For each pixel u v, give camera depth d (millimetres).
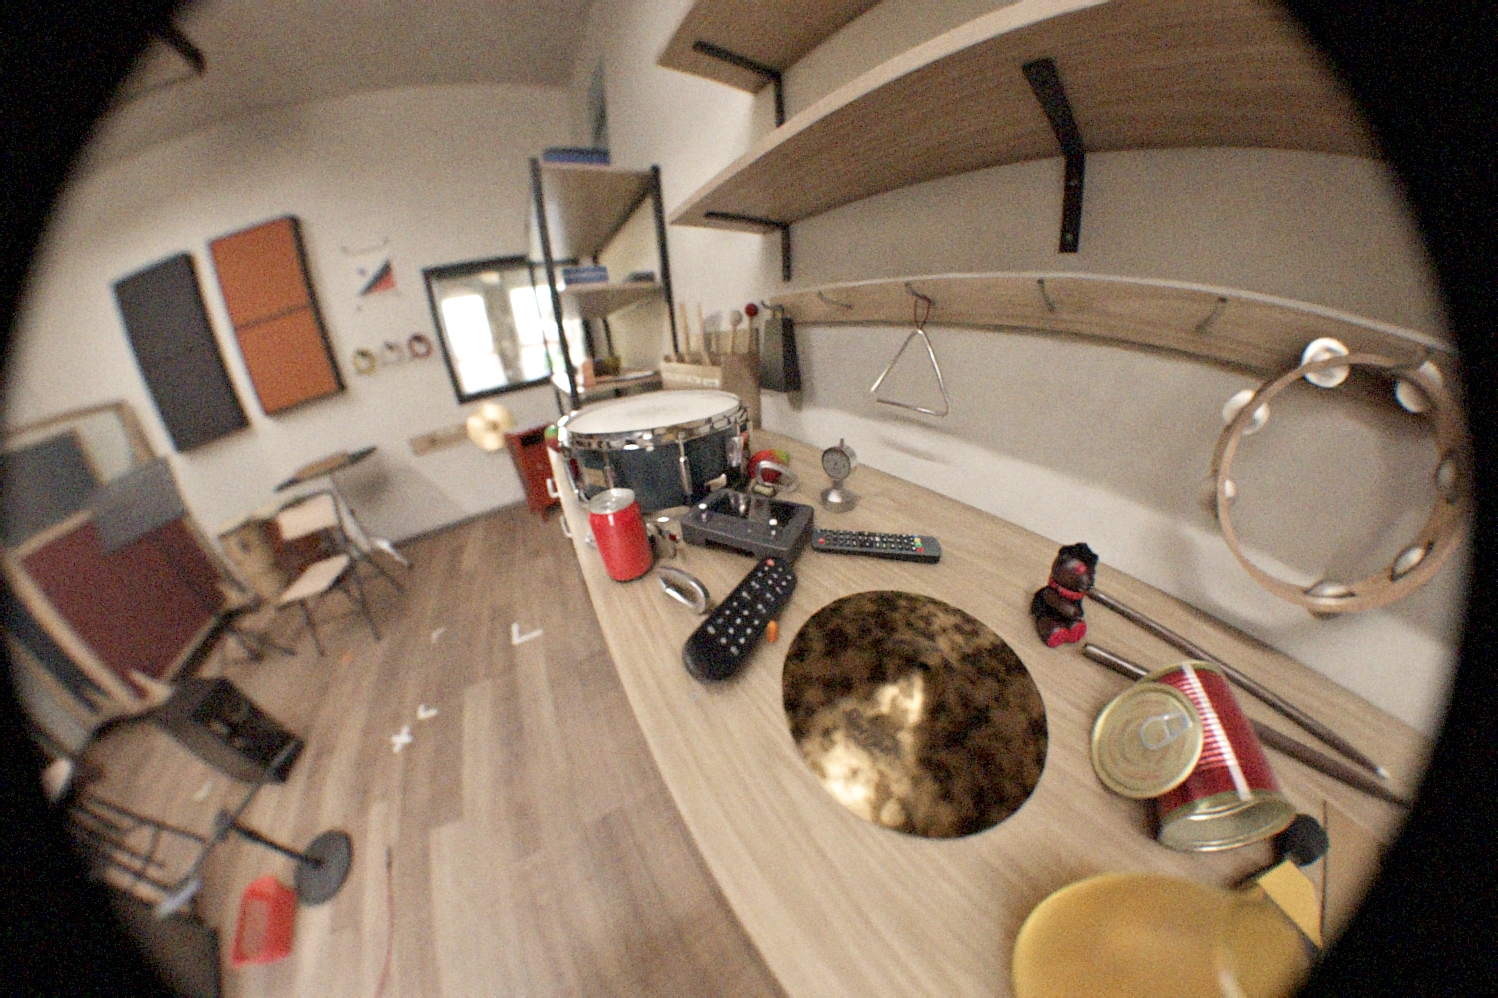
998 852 139
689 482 515
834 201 503
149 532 522
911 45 286
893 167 358
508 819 730
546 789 827
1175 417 245
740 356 872
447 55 925
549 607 1572
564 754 936
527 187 1758
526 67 1236
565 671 1237
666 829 749
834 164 365
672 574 358
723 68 453
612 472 490
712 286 982
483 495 2442
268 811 499
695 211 537
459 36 836
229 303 886
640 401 749
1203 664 135
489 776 838
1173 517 269
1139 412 280
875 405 645
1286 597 129
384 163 1181
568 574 1808
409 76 943
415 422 1956
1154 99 102
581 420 625
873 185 424
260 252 908
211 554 1143
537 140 1633
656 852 693
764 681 285
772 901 141
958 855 145
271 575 1347
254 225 818
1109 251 246
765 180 421
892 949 108
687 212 539
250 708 586
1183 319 199
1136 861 100
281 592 1416
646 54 771
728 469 600
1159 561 291
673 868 658
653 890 608
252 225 810
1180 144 129
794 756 223
